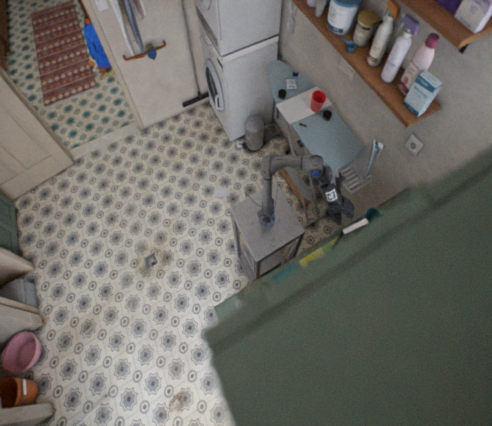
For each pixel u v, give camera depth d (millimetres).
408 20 1117
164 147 2909
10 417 1565
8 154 2356
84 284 2297
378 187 1848
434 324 229
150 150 2895
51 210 2602
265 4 1980
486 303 235
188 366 2029
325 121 1859
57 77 3396
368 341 224
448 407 204
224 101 2590
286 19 2137
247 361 219
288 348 222
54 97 3246
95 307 2216
